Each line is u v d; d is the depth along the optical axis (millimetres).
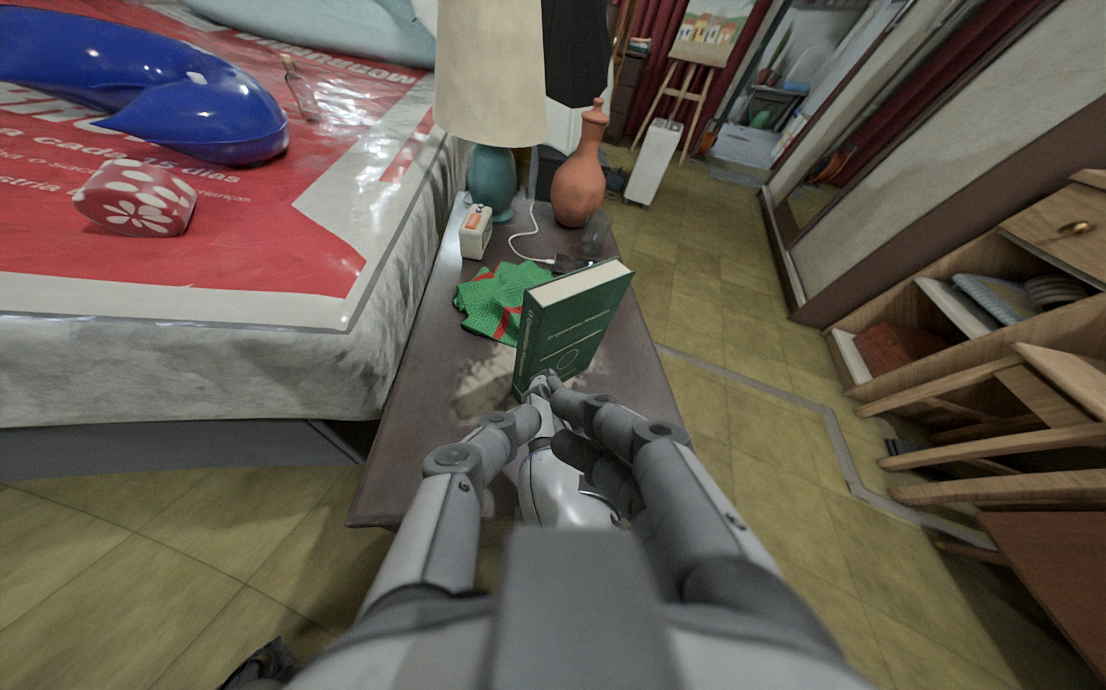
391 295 438
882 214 1452
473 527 77
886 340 1371
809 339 1584
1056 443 882
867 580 906
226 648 657
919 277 1303
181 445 611
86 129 519
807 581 874
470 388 437
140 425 532
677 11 2900
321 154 615
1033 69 1237
